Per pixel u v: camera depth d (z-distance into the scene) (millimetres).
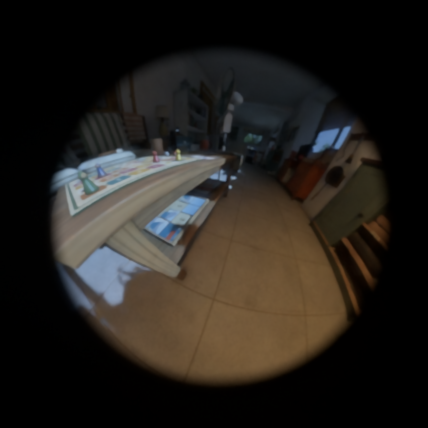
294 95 928
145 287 263
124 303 190
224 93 422
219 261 416
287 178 1510
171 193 150
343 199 403
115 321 130
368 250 188
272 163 2632
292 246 527
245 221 666
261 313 247
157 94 577
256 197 1014
